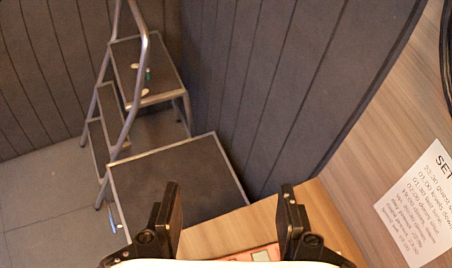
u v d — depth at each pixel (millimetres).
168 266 115
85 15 1149
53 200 1498
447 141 355
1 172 1529
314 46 597
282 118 809
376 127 486
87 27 1201
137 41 1225
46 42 1152
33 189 1511
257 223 631
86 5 1113
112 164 1148
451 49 263
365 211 569
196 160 1197
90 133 1484
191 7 1211
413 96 395
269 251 574
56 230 1415
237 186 1156
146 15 1291
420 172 416
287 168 863
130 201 1080
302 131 736
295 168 820
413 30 370
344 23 498
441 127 360
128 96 1069
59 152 1652
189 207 1094
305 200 669
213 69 1187
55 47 1197
